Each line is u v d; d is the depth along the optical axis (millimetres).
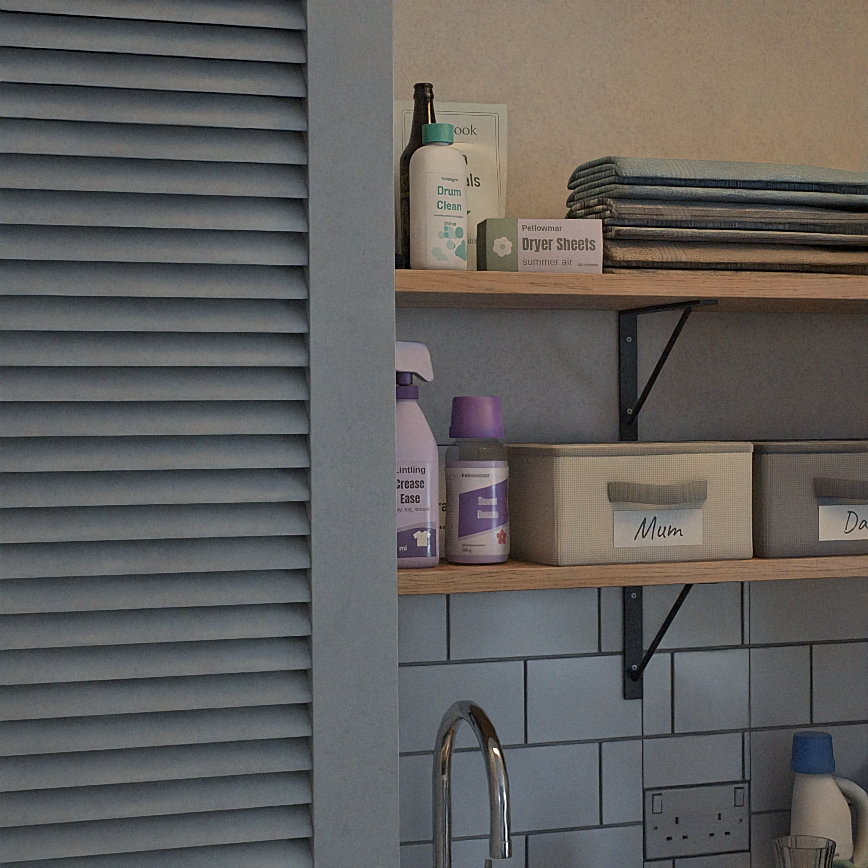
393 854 1466
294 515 1447
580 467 2045
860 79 2454
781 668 2409
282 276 1446
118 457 1397
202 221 1416
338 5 1448
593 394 2328
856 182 2204
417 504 2019
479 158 2204
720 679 2380
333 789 1449
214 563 1420
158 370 1418
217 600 1421
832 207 2259
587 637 2318
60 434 1381
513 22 2291
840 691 2438
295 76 1448
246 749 1437
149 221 1403
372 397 1458
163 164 1419
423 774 2246
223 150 1422
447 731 2156
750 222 2208
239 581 1435
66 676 1383
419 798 2245
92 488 1394
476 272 1996
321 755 1446
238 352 1429
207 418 1422
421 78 2251
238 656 1431
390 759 1464
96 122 1406
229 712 1435
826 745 2325
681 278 2077
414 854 2243
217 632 1421
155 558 1408
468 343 2273
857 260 2208
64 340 1391
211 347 1425
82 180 1386
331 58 1446
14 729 1379
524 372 2297
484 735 2038
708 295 2089
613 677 2330
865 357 2459
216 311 1427
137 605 1401
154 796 1410
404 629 2238
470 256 2172
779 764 2408
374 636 1460
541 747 2298
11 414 1376
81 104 1390
